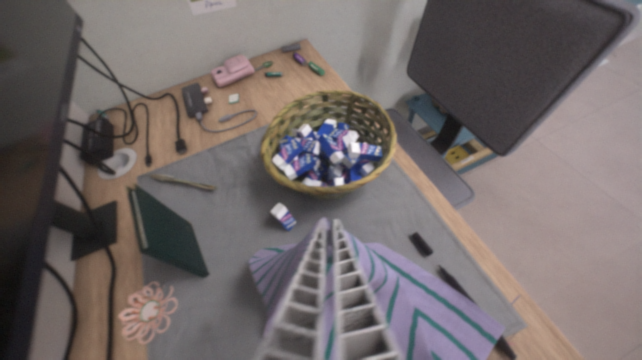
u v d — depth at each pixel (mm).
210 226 422
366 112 433
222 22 595
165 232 317
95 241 423
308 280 116
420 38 689
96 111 609
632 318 888
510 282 334
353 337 85
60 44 334
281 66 644
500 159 1282
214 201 447
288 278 154
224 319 344
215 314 349
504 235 1082
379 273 269
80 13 484
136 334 344
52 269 312
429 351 284
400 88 1047
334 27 723
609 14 364
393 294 316
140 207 293
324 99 446
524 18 453
